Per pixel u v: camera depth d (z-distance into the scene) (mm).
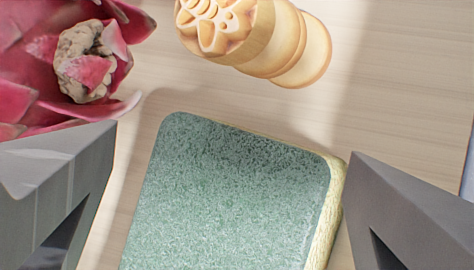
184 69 314
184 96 313
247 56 238
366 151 279
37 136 125
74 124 273
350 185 149
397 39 278
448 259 105
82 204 131
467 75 267
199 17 230
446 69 270
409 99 275
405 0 278
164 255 274
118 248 320
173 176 275
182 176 274
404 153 274
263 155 261
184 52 315
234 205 264
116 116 263
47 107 265
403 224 121
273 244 257
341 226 281
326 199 260
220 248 265
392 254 133
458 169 265
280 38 253
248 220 262
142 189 280
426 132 271
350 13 287
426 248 112
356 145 281
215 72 308
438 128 269
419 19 276
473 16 268
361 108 282
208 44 232
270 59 255
